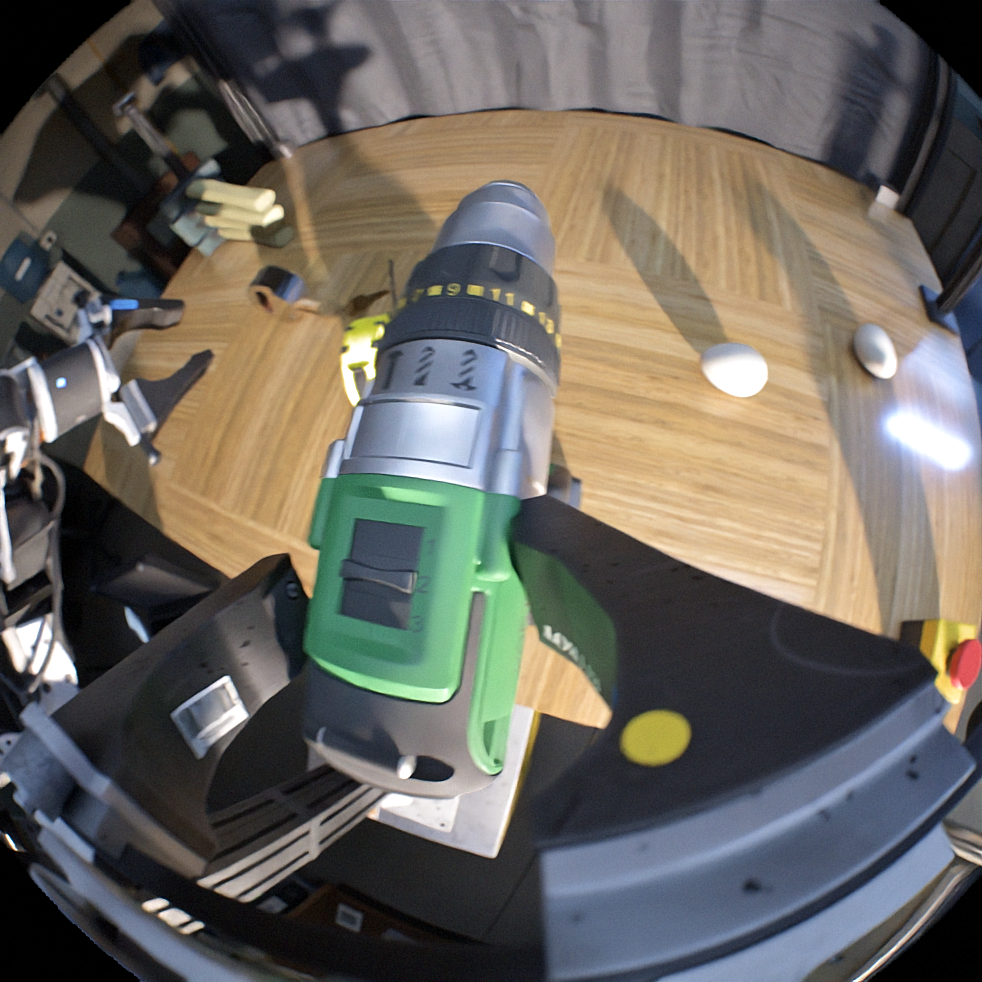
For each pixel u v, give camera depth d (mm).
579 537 72
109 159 907
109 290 1509
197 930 423
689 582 51
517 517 88
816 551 264
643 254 364
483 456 89
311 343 406
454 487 86
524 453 101
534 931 744
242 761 1054
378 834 927
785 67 243
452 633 80
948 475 244
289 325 423
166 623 1194
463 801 532
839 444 280
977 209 389
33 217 660
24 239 680
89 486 1630
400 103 532
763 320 323
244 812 241
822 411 291
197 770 52
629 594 53
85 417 177
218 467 387
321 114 554
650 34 295
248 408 400
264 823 233
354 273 426
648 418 318
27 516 137
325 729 78
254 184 606
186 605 1201
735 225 359
